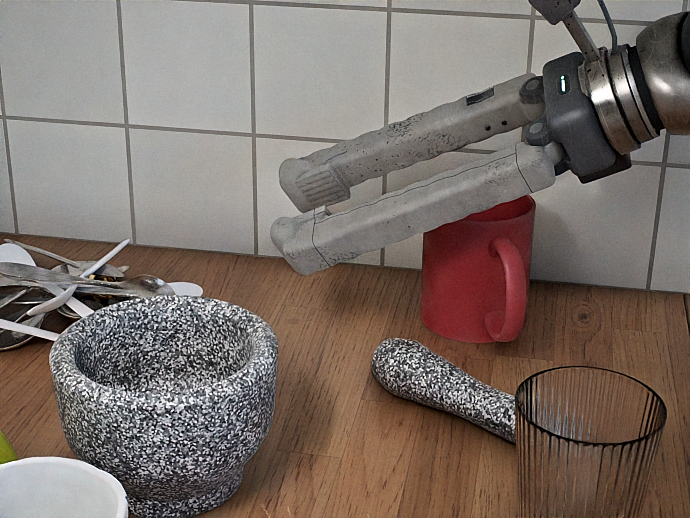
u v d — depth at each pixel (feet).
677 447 2.501
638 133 2.465
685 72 2.388
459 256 2.813
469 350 2.868
